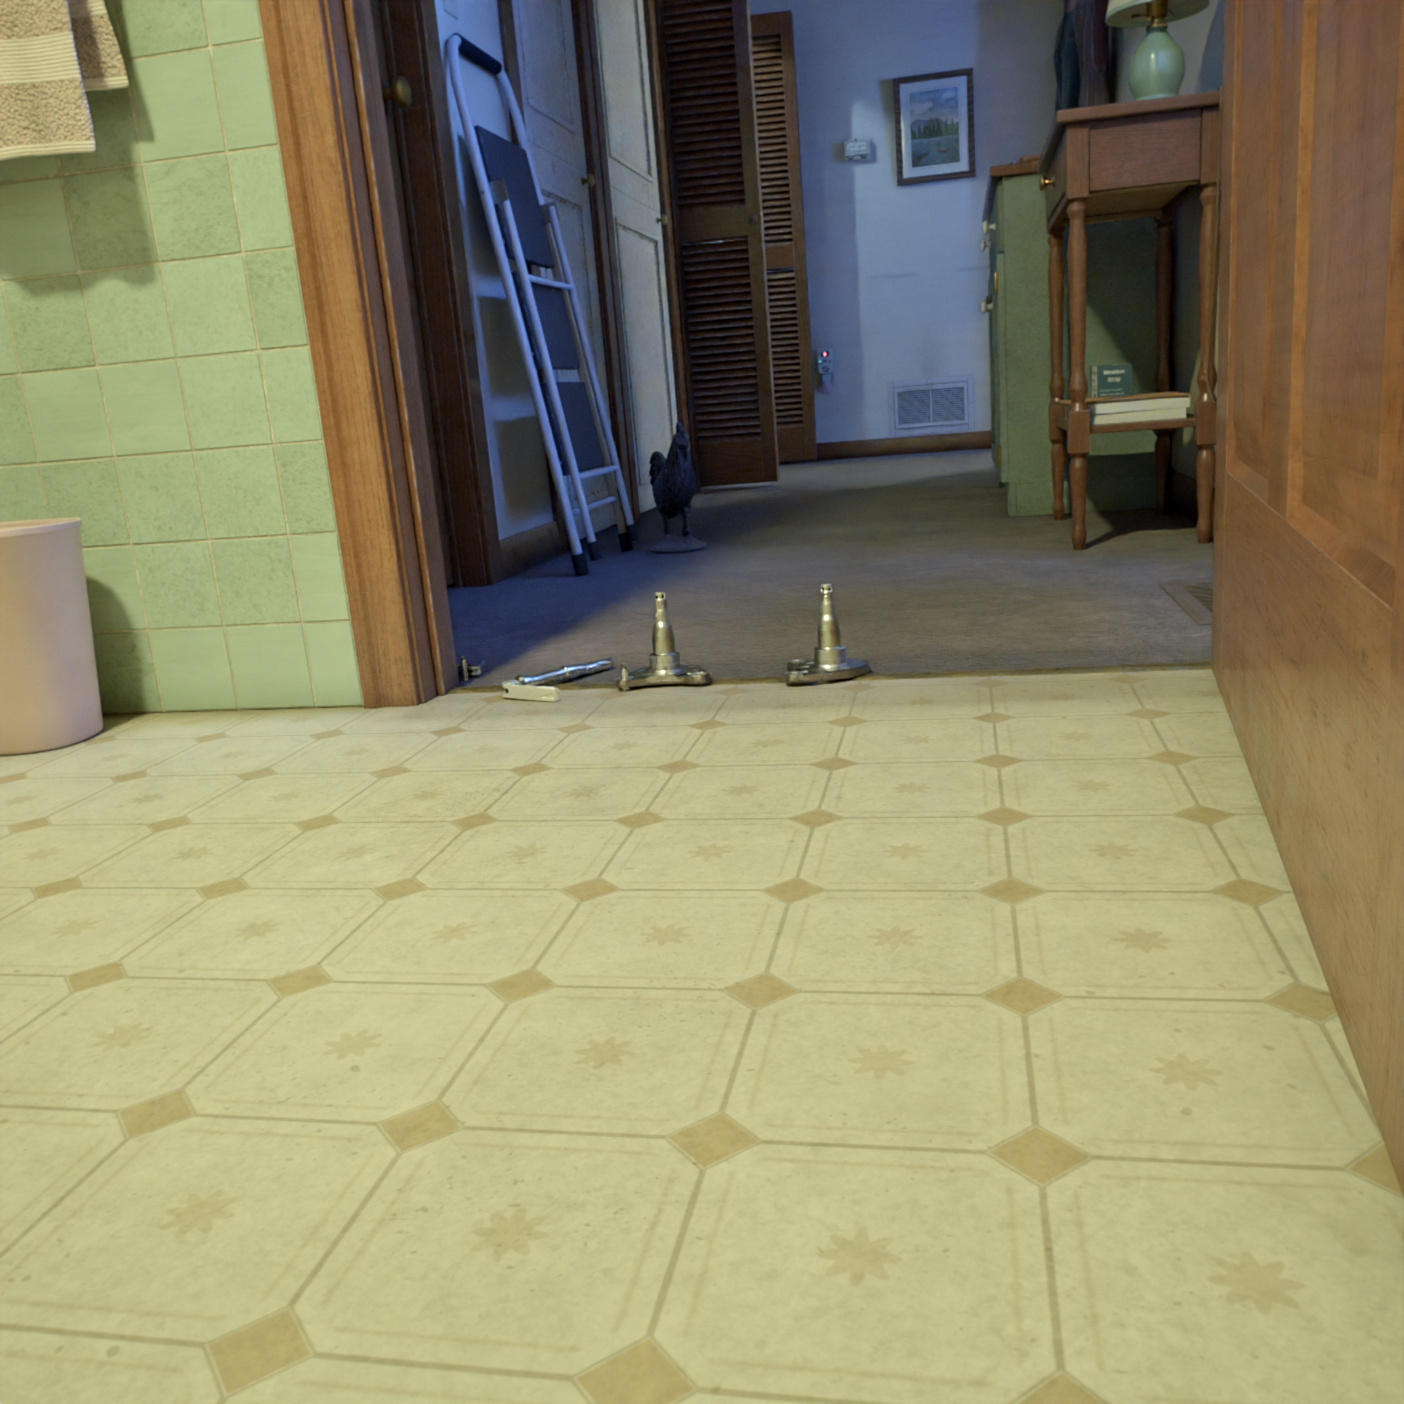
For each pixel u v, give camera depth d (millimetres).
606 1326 480
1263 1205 518
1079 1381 436
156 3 1399
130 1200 585
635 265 3920
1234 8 1109
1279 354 838
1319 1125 568
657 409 4152
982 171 5713
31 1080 705
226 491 1535
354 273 1430
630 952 806
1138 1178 542
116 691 1639
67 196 1478
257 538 1544
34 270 1510
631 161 3932
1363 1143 553
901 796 1066
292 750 1387
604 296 3510
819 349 6014
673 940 819
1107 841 927
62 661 1467
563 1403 445
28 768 1404
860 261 5916
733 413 4667
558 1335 478
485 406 2631
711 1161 579
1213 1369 436
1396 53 508
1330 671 652
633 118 3948
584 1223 542
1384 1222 502
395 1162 598
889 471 4998
